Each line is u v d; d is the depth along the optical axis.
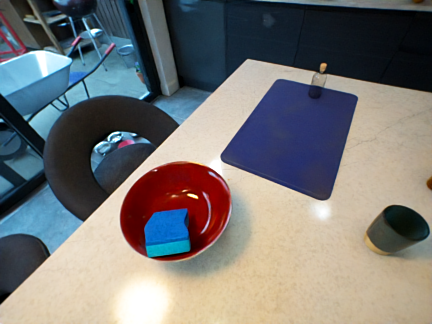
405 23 1.250
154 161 0.562
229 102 0.708
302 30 1.525
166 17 1.997
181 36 2.059
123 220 0.375
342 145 0.552
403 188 0.464
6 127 1.806
